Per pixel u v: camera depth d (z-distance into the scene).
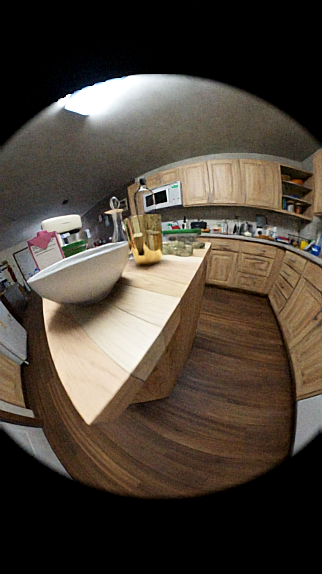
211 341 0.870
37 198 0.768
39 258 0.120
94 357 0.055
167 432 0.281
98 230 3.117
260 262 1.008
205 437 0.214
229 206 1.184
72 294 0.069
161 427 0.314
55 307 0.110
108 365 0.051
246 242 0.995
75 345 0.062
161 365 0.132
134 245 0.182
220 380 0.547
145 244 0.177
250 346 0.711
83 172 0.857
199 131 0.381
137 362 0.054
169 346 0.145
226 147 0.553
